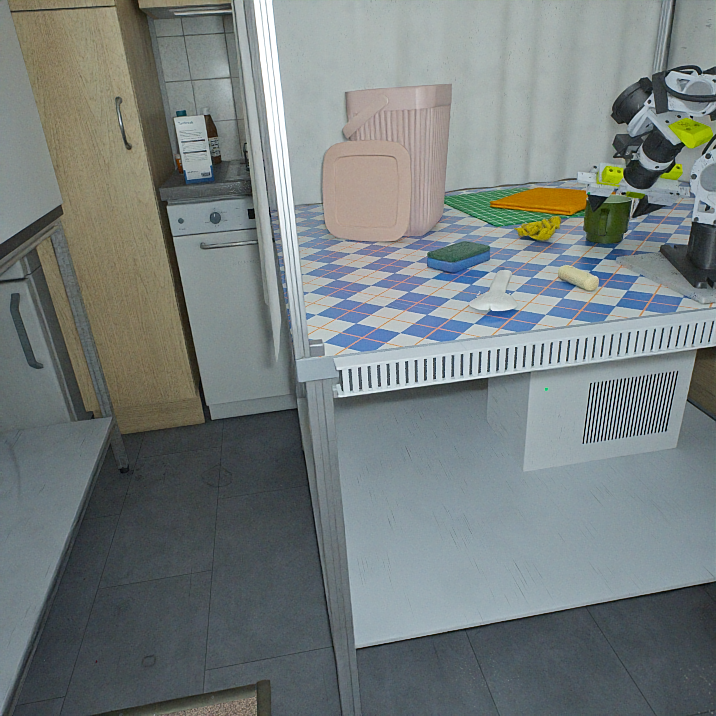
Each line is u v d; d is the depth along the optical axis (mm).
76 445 1746
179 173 2039
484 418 1729
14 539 1387
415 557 1249
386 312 887
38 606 1198
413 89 1137
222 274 1955
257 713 1195
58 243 1649
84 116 1696
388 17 1541
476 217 1418
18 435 1821
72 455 1698
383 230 1256
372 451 1614
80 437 1786
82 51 1628
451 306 892
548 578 1174
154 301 1957
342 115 1629
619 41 1659
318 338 814
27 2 1562
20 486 1577
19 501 1518
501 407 1583
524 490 1423
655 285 917
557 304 871
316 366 763
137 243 1869
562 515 1336
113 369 2035
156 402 2185
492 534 1295
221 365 2093
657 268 956
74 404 2114
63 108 1679
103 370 2031
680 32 1617
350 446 1643
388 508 1396
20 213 1329
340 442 1664
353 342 794
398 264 1110
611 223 1116
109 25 1613
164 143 2138
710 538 1243
